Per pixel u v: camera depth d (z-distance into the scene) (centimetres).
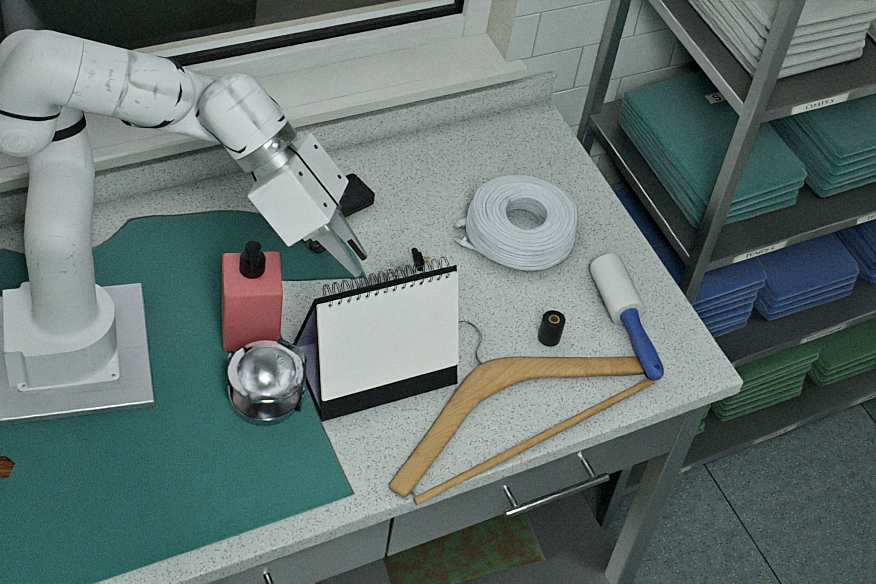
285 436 191.3
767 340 273.6
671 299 223.4
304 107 222.6
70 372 186.4
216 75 220.5
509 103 245.8
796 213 250.3
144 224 212.4
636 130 251.7
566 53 246.8
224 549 177.9
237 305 192.5
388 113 232.2
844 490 312.1
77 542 174.1
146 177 214.9
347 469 189.9
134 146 209.5
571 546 261.4
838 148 246.3
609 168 277.0
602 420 204.2
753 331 274.6
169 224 213.4
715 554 294.0
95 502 178.5
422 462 191.5
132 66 159.6
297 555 188.8
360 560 198.7
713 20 225.0
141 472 182.9
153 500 180.4
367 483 189.0
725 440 297.3
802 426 322.5
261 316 195.2
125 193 214.9
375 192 227.0
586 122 259.3
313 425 193.6
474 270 219.6
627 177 250.4
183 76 162.4
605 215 233.7
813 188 254.7
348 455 191.5
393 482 188.5
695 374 213.7
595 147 270.0
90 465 182.1
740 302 265.9
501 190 225.3
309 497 185.4
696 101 253.8
